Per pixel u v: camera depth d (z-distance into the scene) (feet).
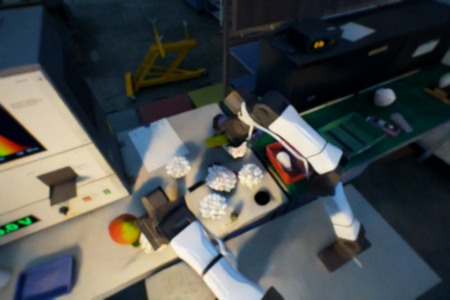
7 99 1.574
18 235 2.577
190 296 2.283
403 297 2.269
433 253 4.833
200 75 9.452
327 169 1.743
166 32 12.320
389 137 3.697
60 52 2.186
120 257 2.523
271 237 2.662
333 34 3.252
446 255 4.808
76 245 2.613
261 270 2.432
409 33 3.804
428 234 5.093
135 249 2.578
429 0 4.860
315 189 1.926
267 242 2.624
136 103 8.259
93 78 9.376
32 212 2.423
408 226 5.212
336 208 2.032
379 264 2.463
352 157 3.428
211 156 3.461
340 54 3.353
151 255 2.535
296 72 3.238
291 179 3.035
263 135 3.744
